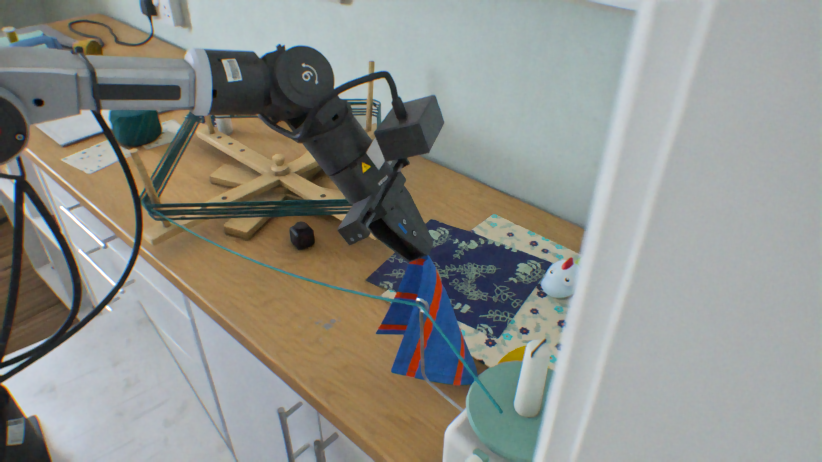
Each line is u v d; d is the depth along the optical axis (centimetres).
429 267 64.1
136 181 113.7
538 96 99.2
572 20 89.1
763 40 5.6
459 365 70.3
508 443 52.3
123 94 47.0
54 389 69.8
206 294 87.8
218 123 127.2
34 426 65.3
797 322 6.6
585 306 9.4
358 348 79.2
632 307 8.1
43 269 219.9
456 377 70.2
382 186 60.2
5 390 58.7
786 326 6.7
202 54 49.8
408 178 114.8
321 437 87.0
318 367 76.5
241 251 96.1
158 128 126.6
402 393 73.2
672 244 7.2
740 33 5.7
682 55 6.7
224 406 117.3
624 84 7.5
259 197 105.9
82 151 123.1
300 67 53.3
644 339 8.2
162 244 97.6
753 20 5.6
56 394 69.3
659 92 7.0
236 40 156.1
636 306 8.0
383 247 97.1
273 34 143.5
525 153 106.5
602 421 9.5
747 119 6.0
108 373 71.8
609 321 9.1
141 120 121.9
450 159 120.5
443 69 111.0
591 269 8.9
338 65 131.7
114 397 68.9
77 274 48.5
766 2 5.5
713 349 7.5
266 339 80.5
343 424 70.3
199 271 92.0
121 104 47.3
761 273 6.6
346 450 81.8
